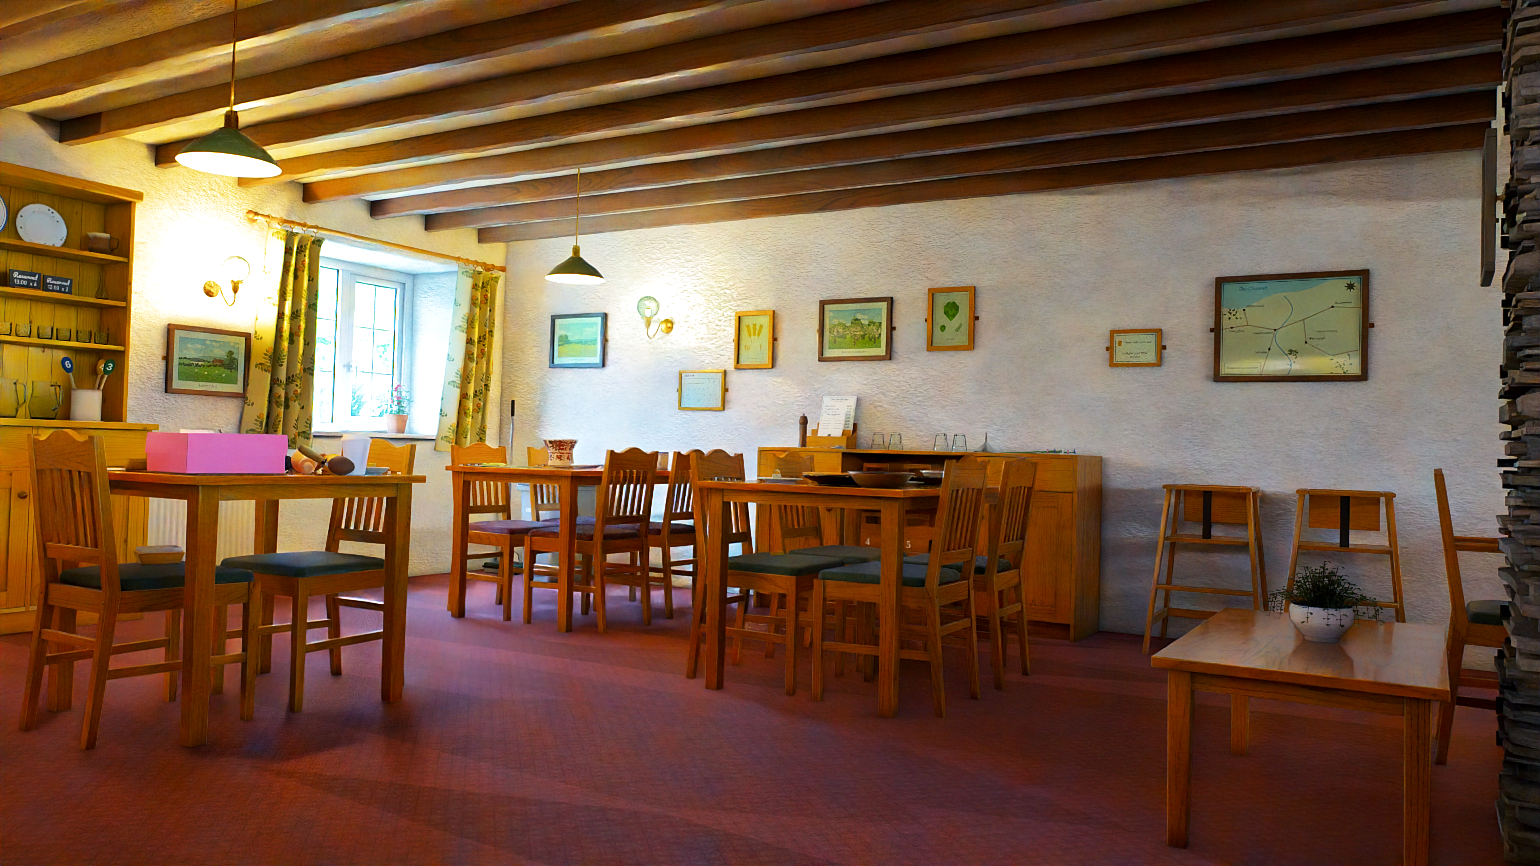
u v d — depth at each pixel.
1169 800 2.491
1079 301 5.747
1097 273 5.705
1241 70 3.869
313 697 3.691
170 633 3.567
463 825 2.493
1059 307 5.799
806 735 3.374
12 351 5.071
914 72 4.020
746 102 4.386
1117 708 3.869
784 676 4.256
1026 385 5.873
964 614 3.969
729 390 6.805
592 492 7.171
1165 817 2.691
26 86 4.503
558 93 4.295
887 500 3.656
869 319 6.332
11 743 3.043
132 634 4.757
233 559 3.679
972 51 3.911
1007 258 5.950
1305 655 2.554
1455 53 3.907
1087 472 5.409
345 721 3.387
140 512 5.143
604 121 4.747
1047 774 3.032
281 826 2.454
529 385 7.624
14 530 4.686
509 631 5.106
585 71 4.225
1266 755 3.295
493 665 4.312
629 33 3.928
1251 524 4.861
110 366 5.267
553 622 5.403
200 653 3.062
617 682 4.064
